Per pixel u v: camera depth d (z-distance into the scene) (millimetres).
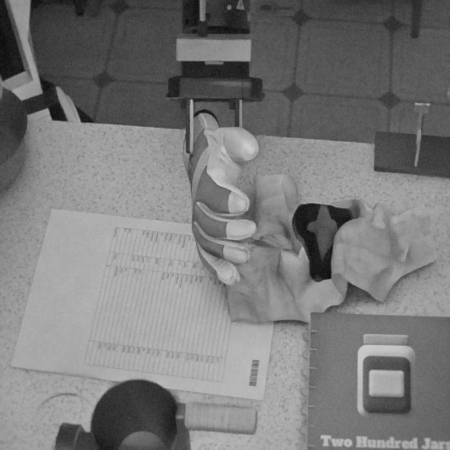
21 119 1737
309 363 1532
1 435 1513
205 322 1597
